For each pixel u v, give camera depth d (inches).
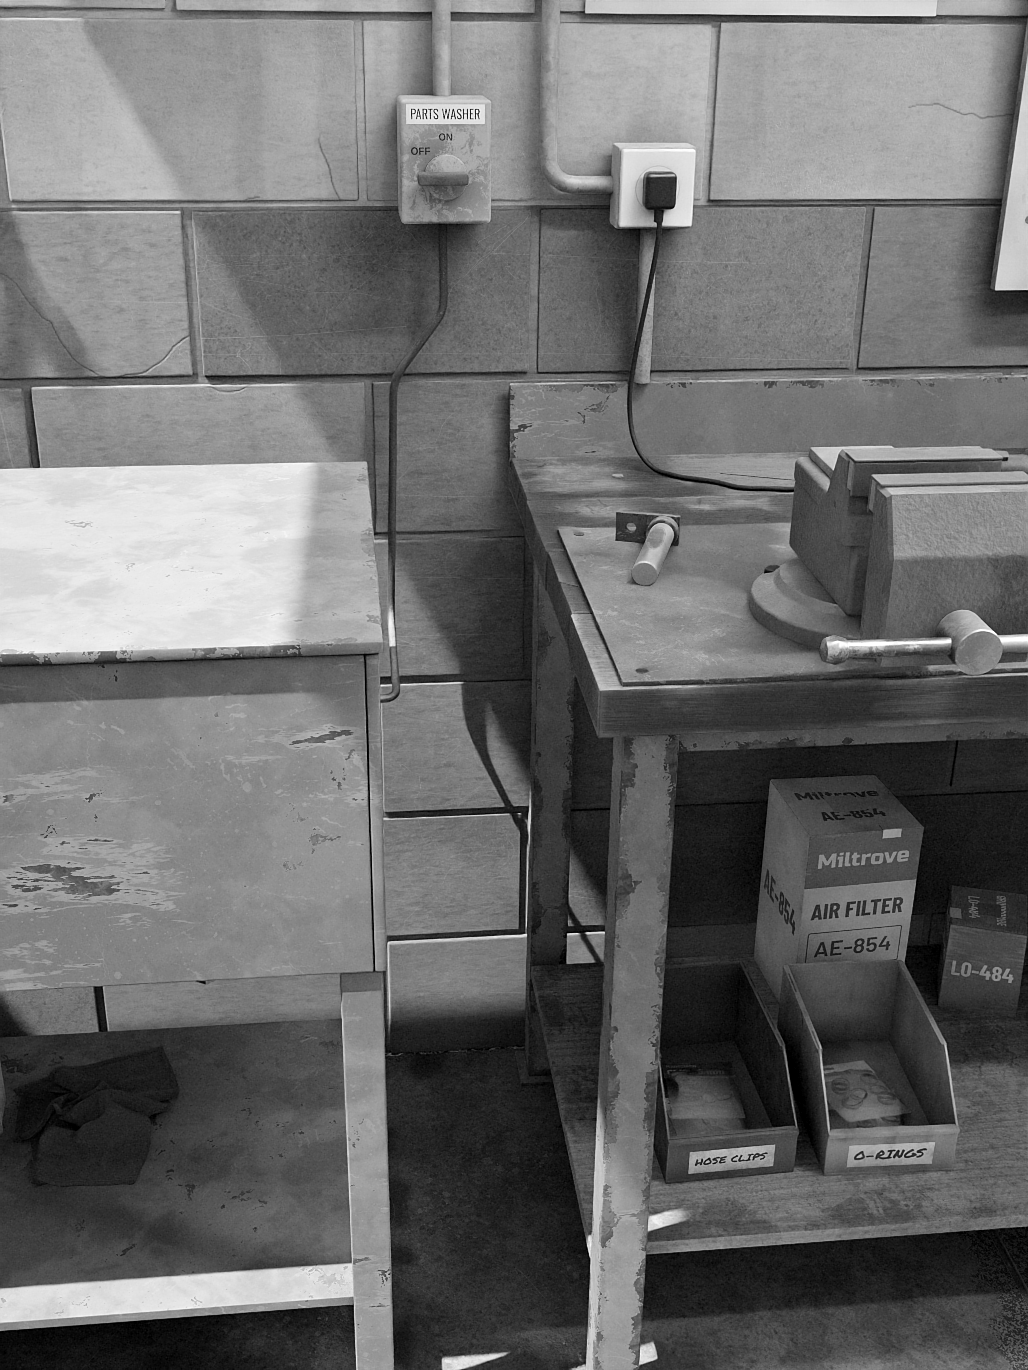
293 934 55.21
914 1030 74.20
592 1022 79.48
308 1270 65.00
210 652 50.11
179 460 73.82
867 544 51.20
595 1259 64.07
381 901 55.02
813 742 54.32
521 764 82.70
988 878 89.01
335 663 51.00
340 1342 70.54
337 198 69.66
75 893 53.57
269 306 71.25
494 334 72.89
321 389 73.13
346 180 69.36
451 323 72.46
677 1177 68.78
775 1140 68.69
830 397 75.37
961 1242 76.52
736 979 76.33
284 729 51.80
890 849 76.13
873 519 47.84
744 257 72.73
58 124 67.13
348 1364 69.42
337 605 53.43
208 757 51.94
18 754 51.15
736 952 89.40
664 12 67.62
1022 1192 68.61
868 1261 75.32
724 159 70.65
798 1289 73.66
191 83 67.01
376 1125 59.38
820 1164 69.83
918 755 85.11
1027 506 46.92
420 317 72.19
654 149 68.16
